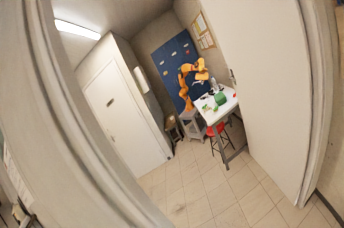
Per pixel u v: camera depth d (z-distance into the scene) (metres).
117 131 2.438
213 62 2.330
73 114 0.245
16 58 0.175
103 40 1.999
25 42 0.160
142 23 2.835
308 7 0.217
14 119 0.221
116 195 0.301
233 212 1.103
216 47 1.868
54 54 0.212
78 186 0.292
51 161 0.269
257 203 0.987
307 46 0.309
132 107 2.340
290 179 0.686
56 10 0.708
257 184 1.144
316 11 0.190
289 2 0.291
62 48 0.260
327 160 0.385
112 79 2.188
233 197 1.242
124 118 2.382
